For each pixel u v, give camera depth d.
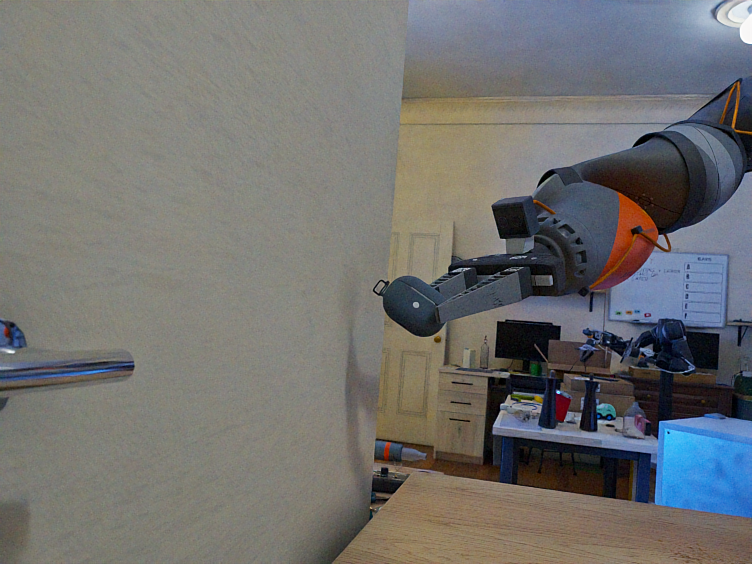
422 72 5.342
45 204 0.239
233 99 0.373
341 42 0.553
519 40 4.606
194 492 0.358
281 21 0.431
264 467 0.450
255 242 0.413
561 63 4.946
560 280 0.649
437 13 4.297
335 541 0.628
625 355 3.505
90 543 0.275
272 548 0.473
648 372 5.002
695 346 5.227
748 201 5.337
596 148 5.677
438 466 4.929
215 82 0.352
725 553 0.650
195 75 0.333
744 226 5.332
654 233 0.804
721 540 0.692
